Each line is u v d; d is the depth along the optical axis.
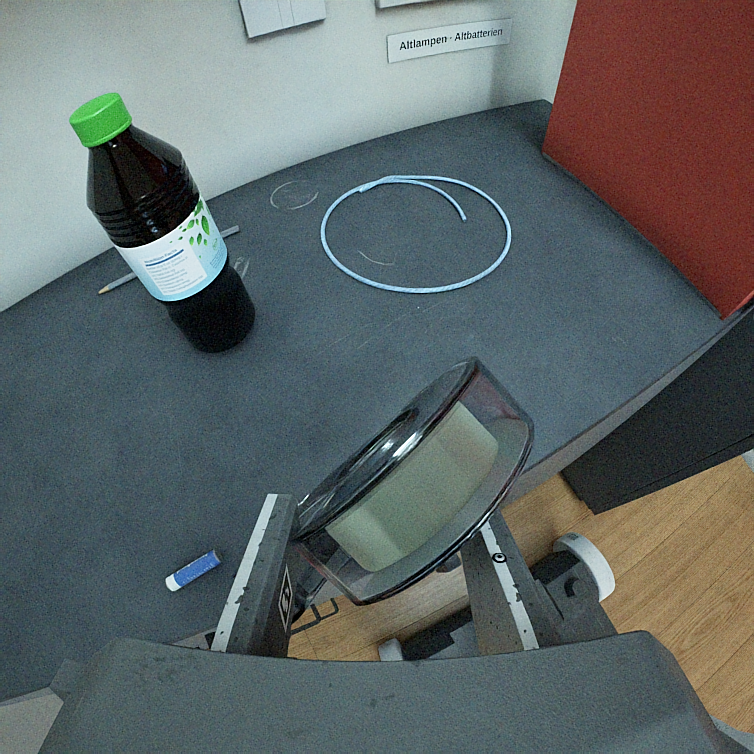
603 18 0.258
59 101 0.261
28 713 0.528
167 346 0.324
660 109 0.261
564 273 0.331
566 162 0.395
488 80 0.448
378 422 0.277
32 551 0.241
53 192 0.319
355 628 0.952
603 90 0.301
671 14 0.208
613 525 1.018
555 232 0.357
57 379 0.318
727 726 0.236
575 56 0.306
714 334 0.291
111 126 0.154
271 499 0.111
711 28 0.189
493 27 0.383
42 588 0.227
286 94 0.366
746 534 0.939
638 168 0.312
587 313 0.309
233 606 0.072
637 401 0.364
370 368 0.298
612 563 0.966
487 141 0.442
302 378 0.298
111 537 0.246
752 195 0.224
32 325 0.357
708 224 0.271
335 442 0.273
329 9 0.307
